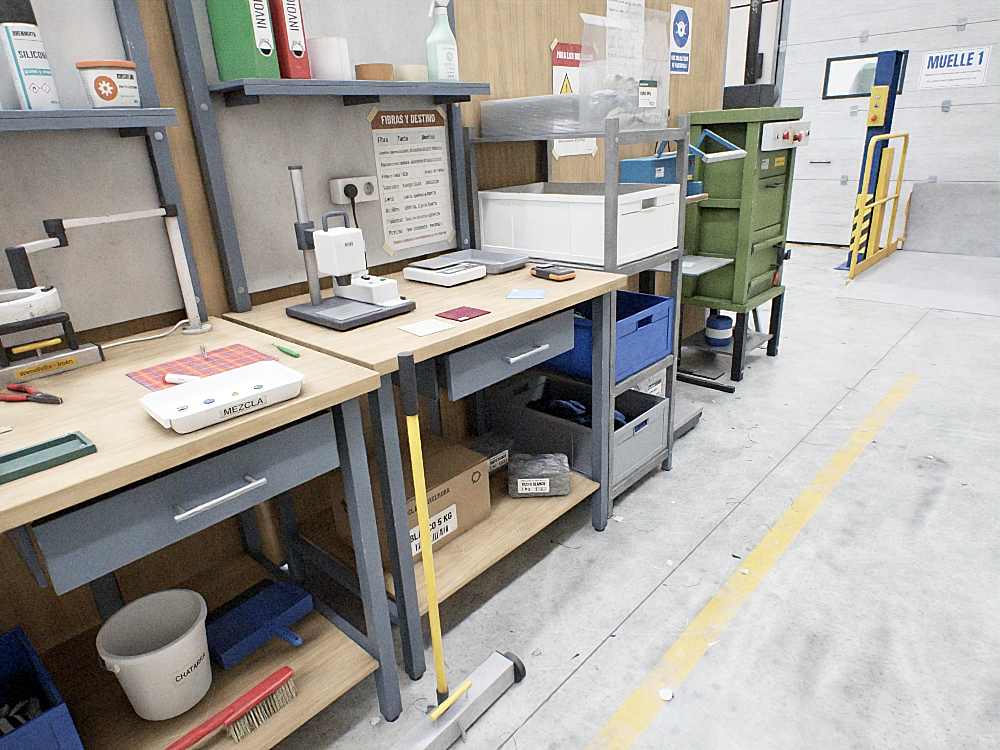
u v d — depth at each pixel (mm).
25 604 1532
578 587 1956
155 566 1747
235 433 1033
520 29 2320
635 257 2066
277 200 1744
